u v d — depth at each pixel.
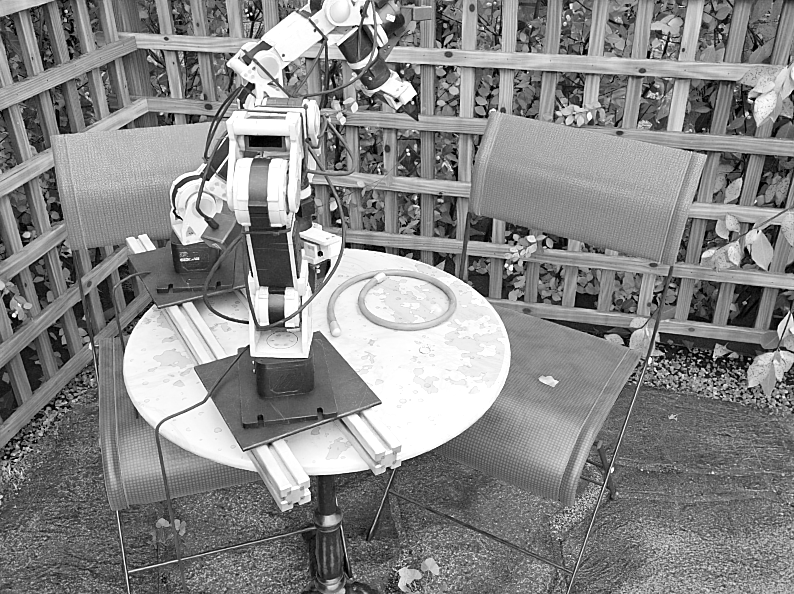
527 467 1.495
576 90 2.830
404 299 1.431
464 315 1.389
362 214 2.588
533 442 1.505
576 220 1.724
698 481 2.095
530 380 1.624
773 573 1.843
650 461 2.156
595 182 1.686
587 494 2.050
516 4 2.125
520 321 1.837
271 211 0.898
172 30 2.416
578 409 1.556
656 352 2.431
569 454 1.486
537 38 2.799
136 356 1.263
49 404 2.324
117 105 2.564
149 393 1.183
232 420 1.063
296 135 0.908
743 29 2.020
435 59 2.233
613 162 1.672
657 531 1.945
